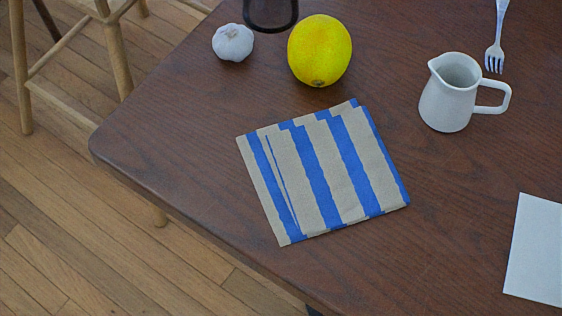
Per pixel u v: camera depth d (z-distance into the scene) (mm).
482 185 730
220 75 808
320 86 771
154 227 1526
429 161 746
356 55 825
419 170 740
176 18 1861
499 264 680
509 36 847
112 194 1570
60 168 1608
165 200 721
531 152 753
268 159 743
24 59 1423
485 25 856
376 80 805
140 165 743
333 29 756
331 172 734
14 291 1437
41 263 1475
